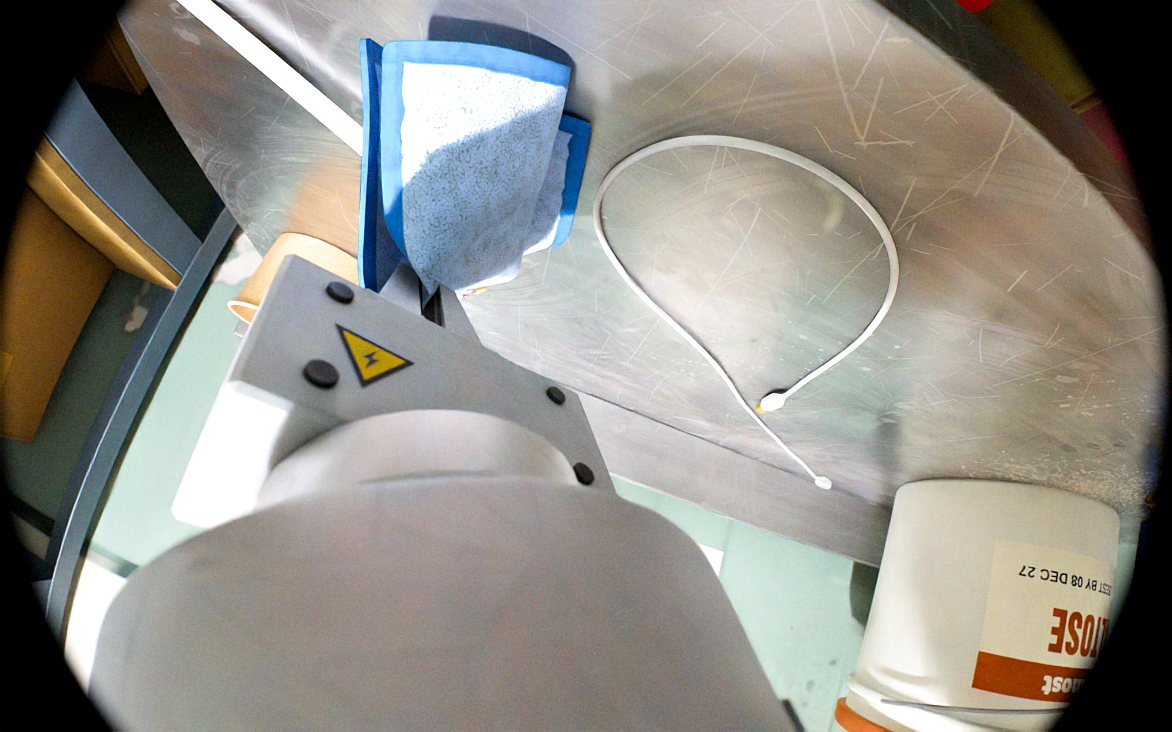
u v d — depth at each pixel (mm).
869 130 164
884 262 223
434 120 154
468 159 162
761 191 209
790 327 306
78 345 478
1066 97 396
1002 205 170
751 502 624
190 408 502
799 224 220
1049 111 146
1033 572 385
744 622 627
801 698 627
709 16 145
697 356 392
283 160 302
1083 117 473
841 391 369
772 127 177
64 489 447
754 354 357
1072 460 343
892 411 372
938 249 203
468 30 176
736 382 417
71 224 375
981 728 349
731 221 233
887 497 616
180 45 219
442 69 151
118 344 492
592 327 403
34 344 381
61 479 448
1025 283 201
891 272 222
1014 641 369
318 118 230
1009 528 410
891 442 433
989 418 329
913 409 357
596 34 164
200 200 545
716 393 457
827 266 241
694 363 407
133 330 499
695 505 606
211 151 316
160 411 493
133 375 444
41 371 402
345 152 275
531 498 54
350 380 93
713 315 323
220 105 262
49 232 356
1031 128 139
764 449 583
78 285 420
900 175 176
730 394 448
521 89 164
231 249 545
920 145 161
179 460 489
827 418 429
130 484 470
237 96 250
